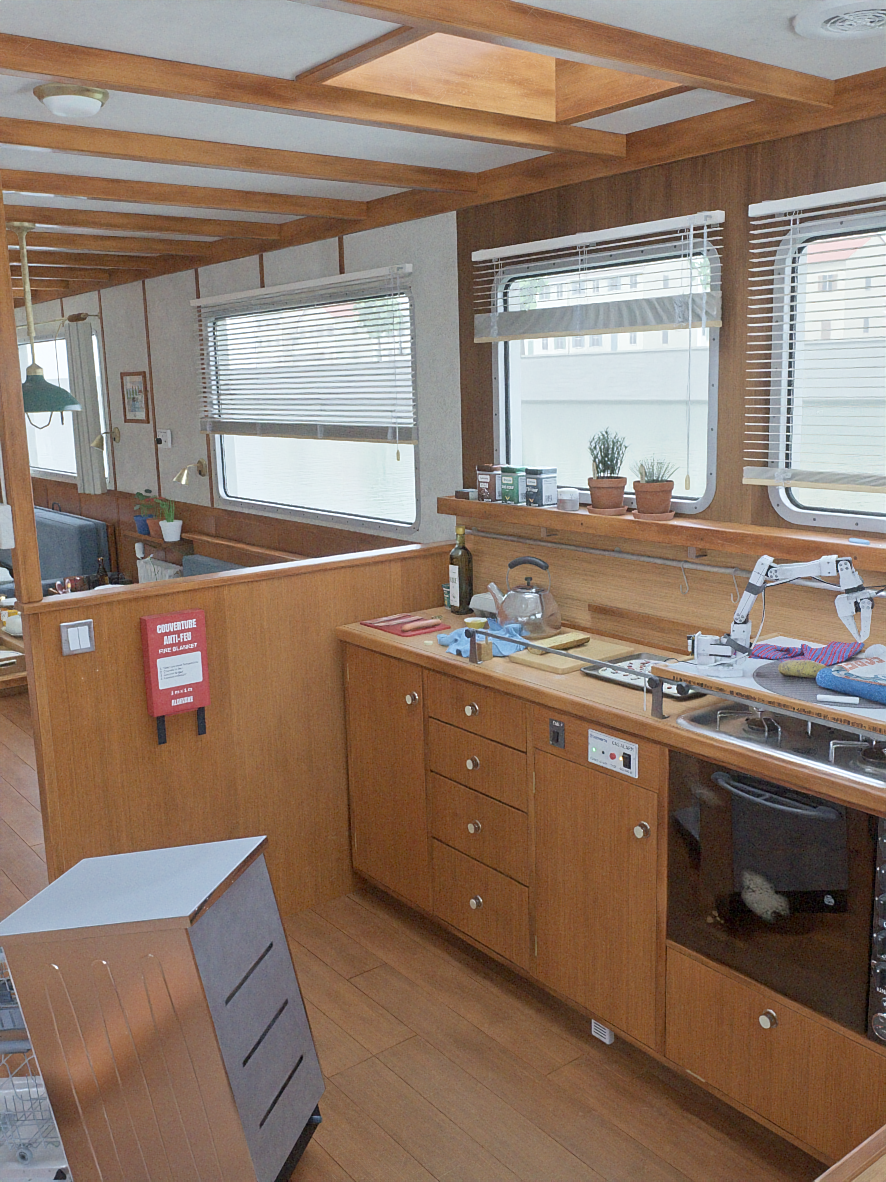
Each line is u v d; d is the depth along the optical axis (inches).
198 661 119.24
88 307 241.01
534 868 107.90
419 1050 105.82
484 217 133.22
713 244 107.08
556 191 122.99
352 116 93.09
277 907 88.53
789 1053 85.64
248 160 113.68
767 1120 88.40
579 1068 102.41
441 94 96.49
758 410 105.63
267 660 126.62
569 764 101.60
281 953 87.83
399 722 123.71
